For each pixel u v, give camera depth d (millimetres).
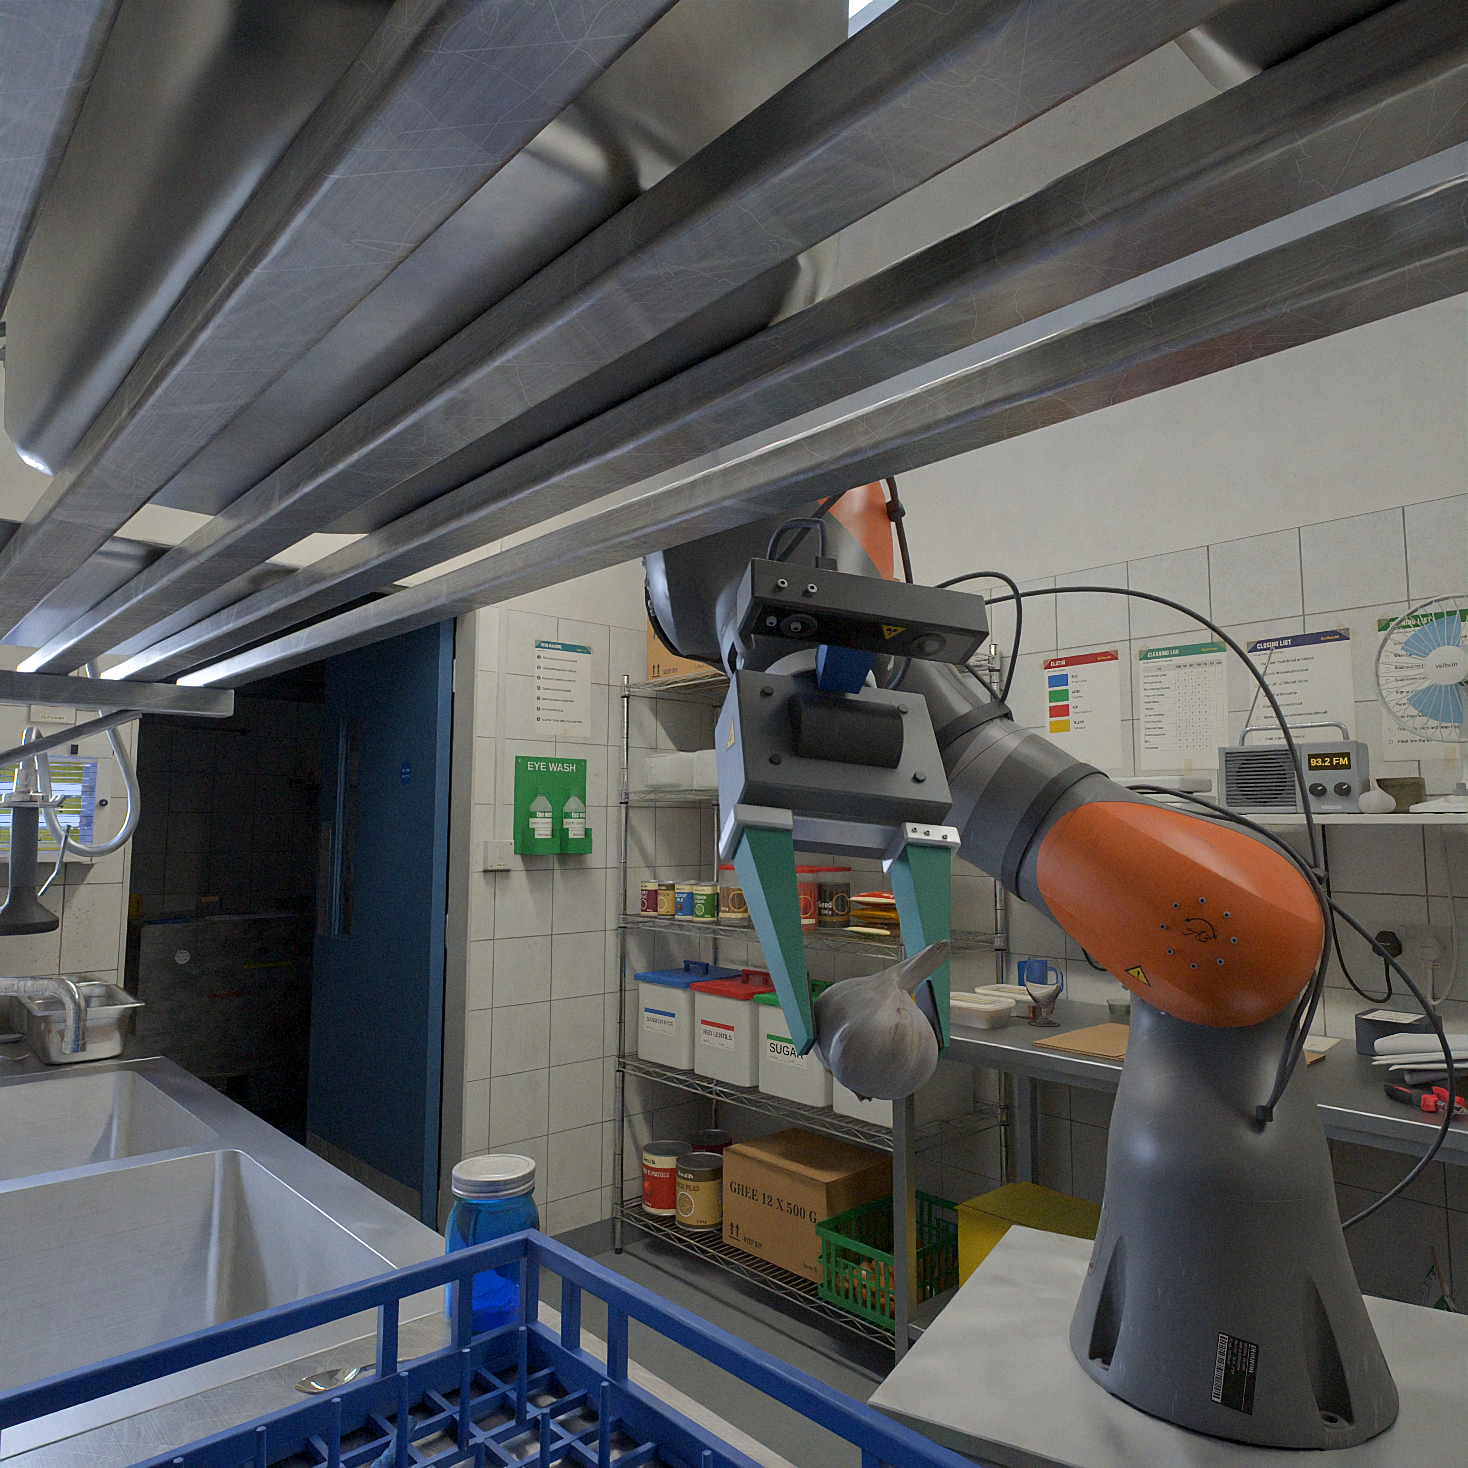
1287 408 2299
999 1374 821
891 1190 2838
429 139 151
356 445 279
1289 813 2084
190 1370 817
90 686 700
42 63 137
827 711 507
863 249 2512
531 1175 892
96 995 2136
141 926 4241
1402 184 2157
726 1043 2942
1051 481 2734
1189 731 2413
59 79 139
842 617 496
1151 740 2480
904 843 501
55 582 428
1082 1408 773
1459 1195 1968
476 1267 805
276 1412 707
